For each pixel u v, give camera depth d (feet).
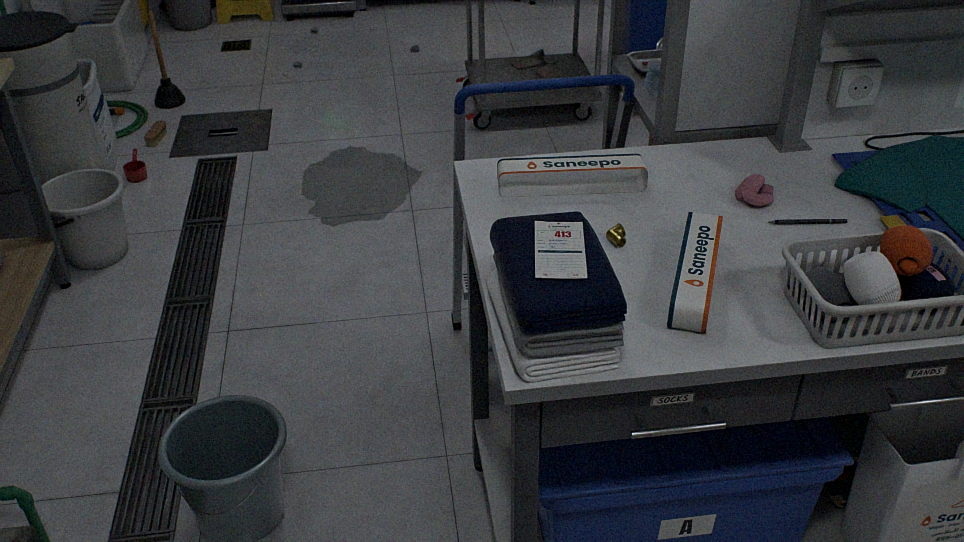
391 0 17.314
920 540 6.044
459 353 9.099
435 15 16.643
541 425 4.775
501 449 7.212
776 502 5.925
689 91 6.427
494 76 13.292
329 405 8.533
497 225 4.817
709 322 4.860
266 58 15.163
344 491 7.698
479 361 7.129
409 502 7.593
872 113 6.433
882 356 4.667
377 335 9.344
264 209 11.342
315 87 14.214
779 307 4.955
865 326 4.794
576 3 13.411
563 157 5.981
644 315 4.917
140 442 8.195
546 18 16.438
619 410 4.774
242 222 11.108
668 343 4.728
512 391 4.466
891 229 4.874
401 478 7.804
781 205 5.790
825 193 5.899
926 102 6.441
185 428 7.227
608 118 8.107
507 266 4.545
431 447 8.087
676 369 4.566
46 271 9.461
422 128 13.041
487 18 16.482
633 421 4.835
